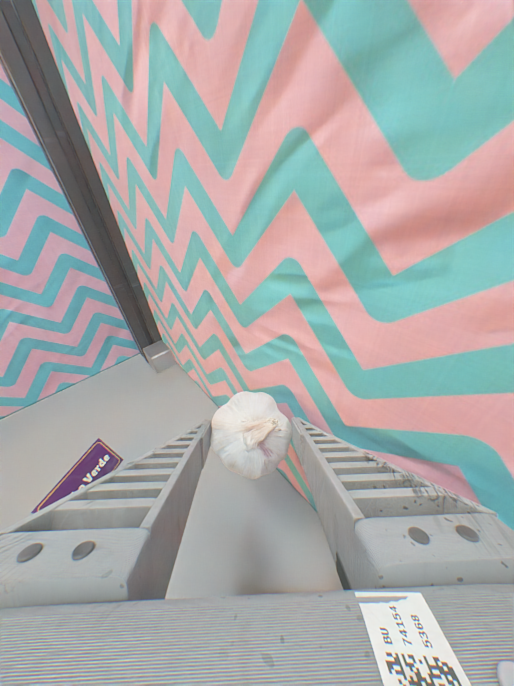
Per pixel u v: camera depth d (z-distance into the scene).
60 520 0.070
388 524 0.061
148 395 0.368
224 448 0.133
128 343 0.427
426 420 0.096
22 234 0.281
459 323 0.073
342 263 0.093
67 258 0.319
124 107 0.165
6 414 0.349
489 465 0.085
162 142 0.149
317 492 0.098
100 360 0.407
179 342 0.343
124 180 0.224
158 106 0.136
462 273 0.067
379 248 0.080
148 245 0.256
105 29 0.141
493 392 0.074
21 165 0.259
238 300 0.165
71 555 0.054
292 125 0.084
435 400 0.089
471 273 0.065
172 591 0.196
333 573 0.199
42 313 0.326
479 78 0.050
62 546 0.056
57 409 0.356
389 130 0.065
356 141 0.072
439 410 0.090
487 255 0.061
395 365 0.096
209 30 0.091
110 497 0.079
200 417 0.330
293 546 0.215
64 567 0.051
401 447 0.113
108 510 0.070
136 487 0.080
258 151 0.099
